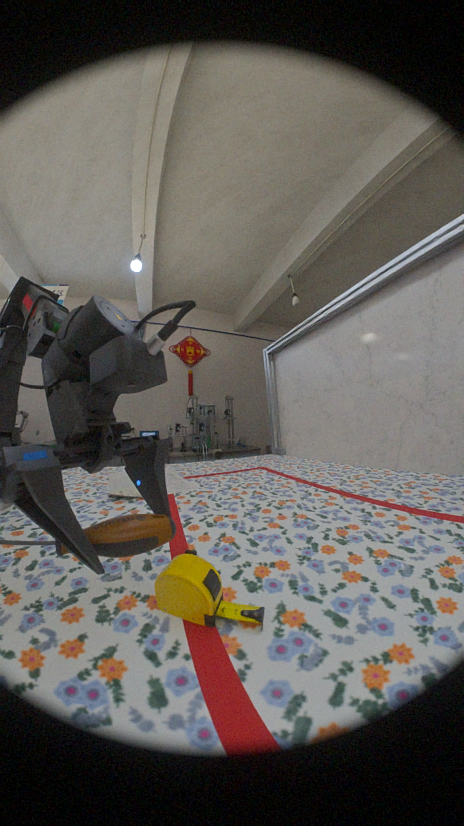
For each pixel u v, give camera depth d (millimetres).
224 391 3533
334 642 60
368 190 935
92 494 355
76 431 112
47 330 147
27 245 1531
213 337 3644
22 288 232
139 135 631
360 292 459
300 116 588
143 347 118
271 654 62
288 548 183
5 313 225
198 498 365
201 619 90
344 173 1025
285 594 116
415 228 1342
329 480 415
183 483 471
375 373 468
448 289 248
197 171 1194
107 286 2724
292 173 1164
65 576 117
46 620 63
